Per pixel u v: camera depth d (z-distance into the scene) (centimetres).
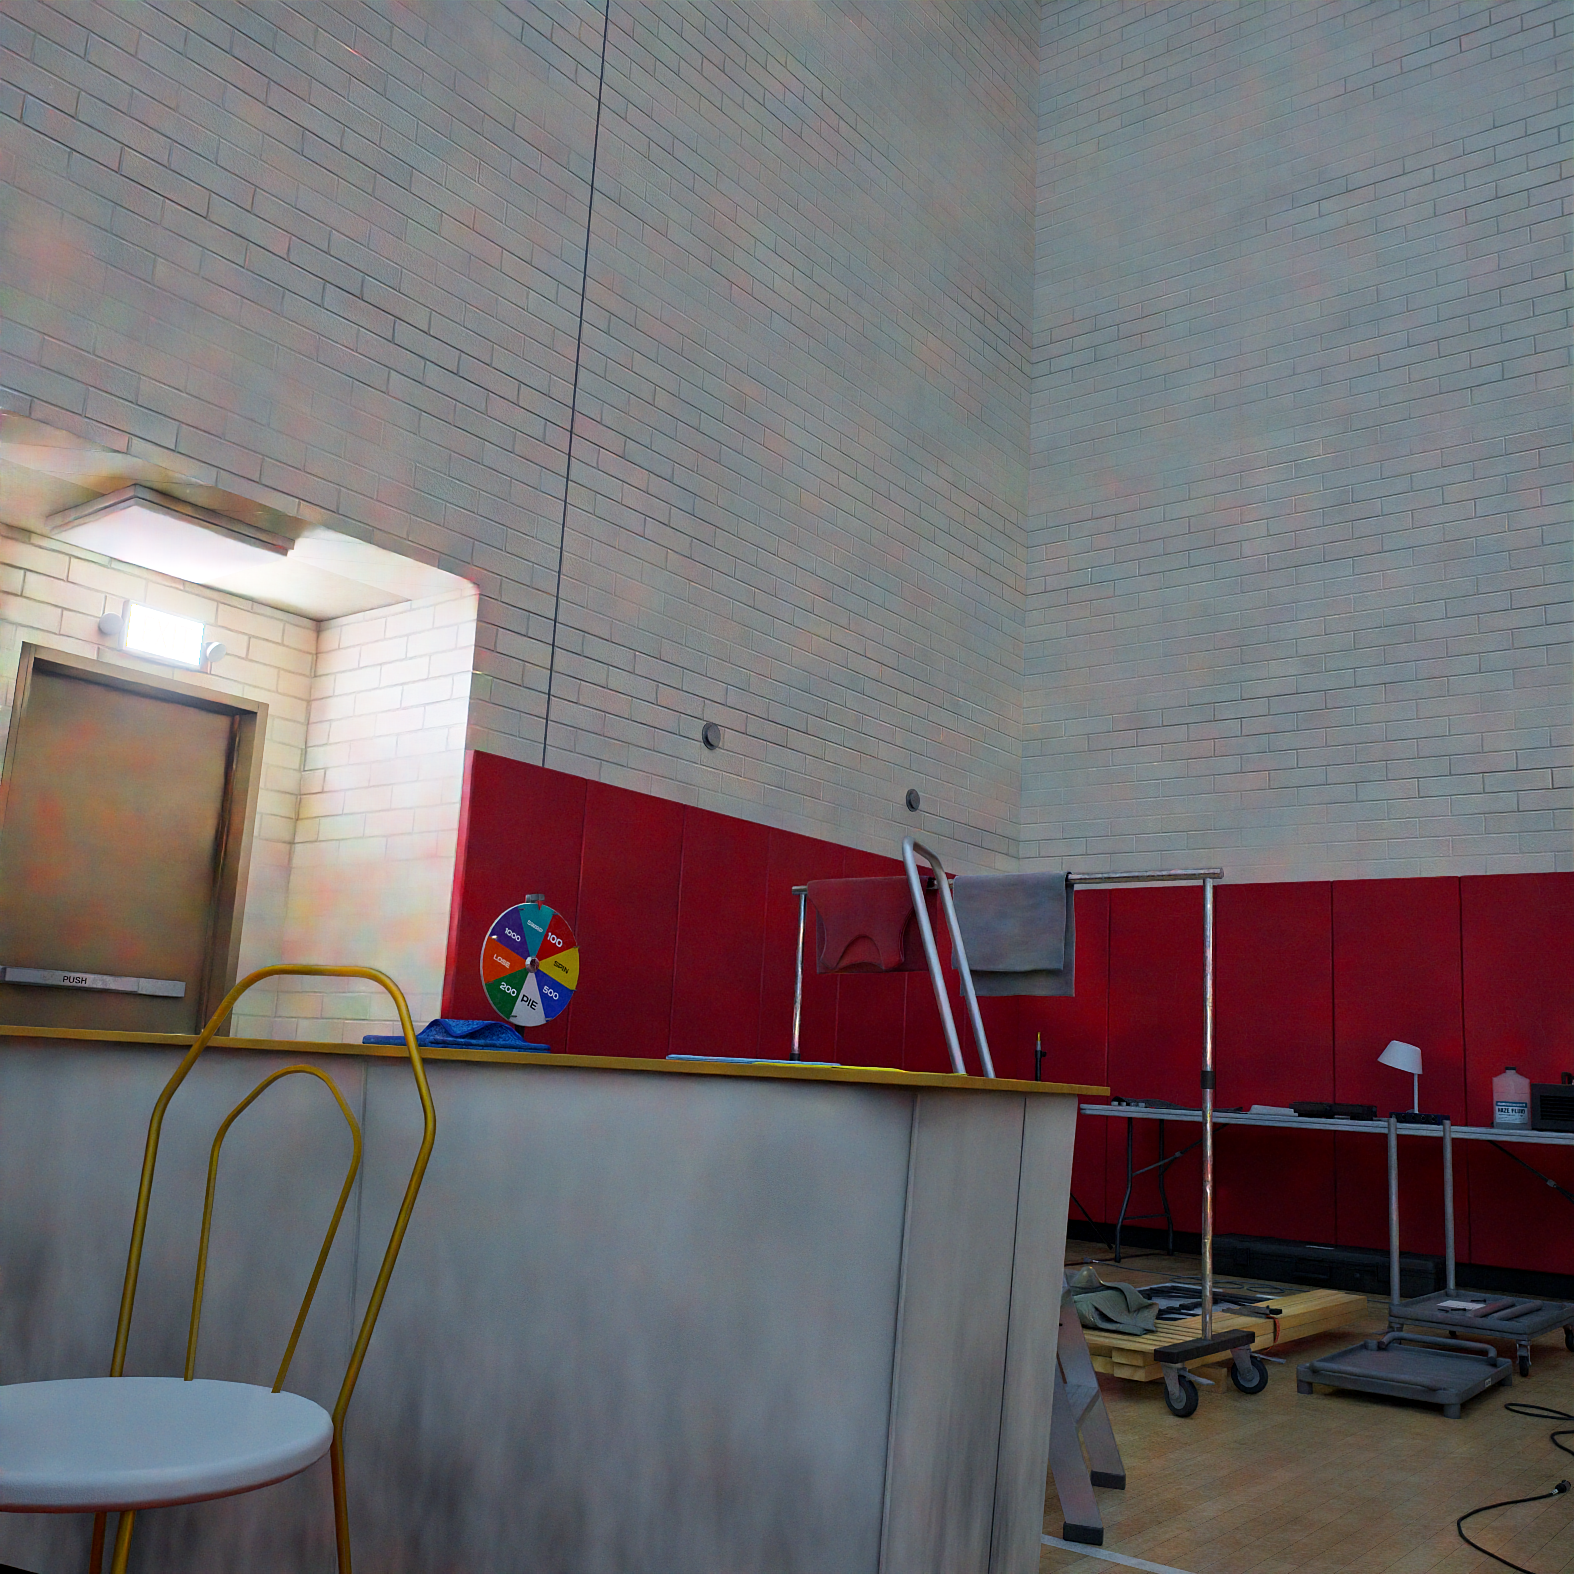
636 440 653.0
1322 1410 398.7
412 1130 167.3
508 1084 162.8
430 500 560.9
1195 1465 331.1
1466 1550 277.8
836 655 759.4
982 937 464.5
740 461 709.1
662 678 655.3
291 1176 173.5
